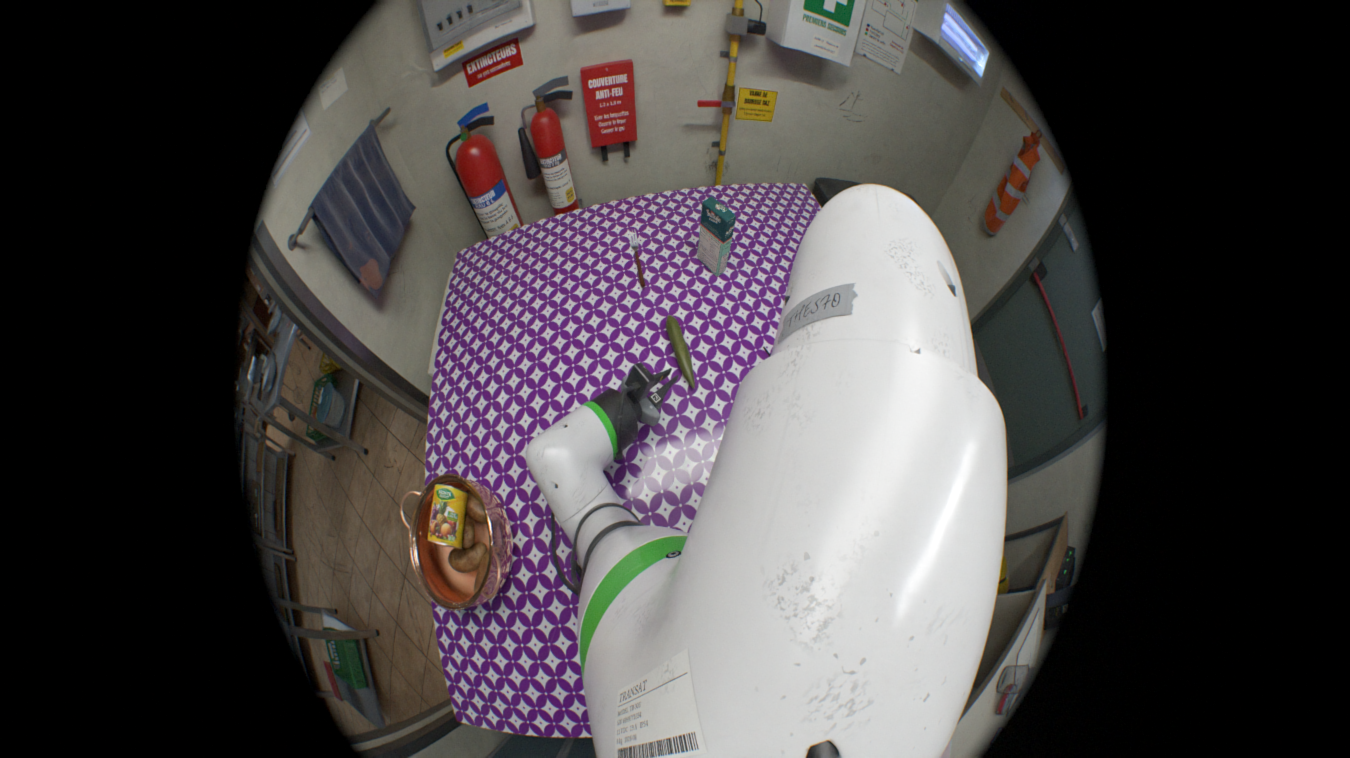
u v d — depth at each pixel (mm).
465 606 390
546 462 401
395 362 712
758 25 564
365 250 482
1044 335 705
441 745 378
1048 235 496
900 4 369
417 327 843
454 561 471
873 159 1091
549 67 650
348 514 1144
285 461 1020
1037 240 574
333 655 558
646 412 550
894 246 85
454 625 464
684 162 1081
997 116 520
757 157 1097
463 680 414
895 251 84
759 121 952
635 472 611
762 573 56
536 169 873
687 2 524
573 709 423
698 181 1170
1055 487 549
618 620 104
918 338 68
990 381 1230
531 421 648
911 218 89
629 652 82
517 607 498
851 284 89
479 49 500
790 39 574
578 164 990
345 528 1103
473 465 605
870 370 62
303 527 989
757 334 737
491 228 927
